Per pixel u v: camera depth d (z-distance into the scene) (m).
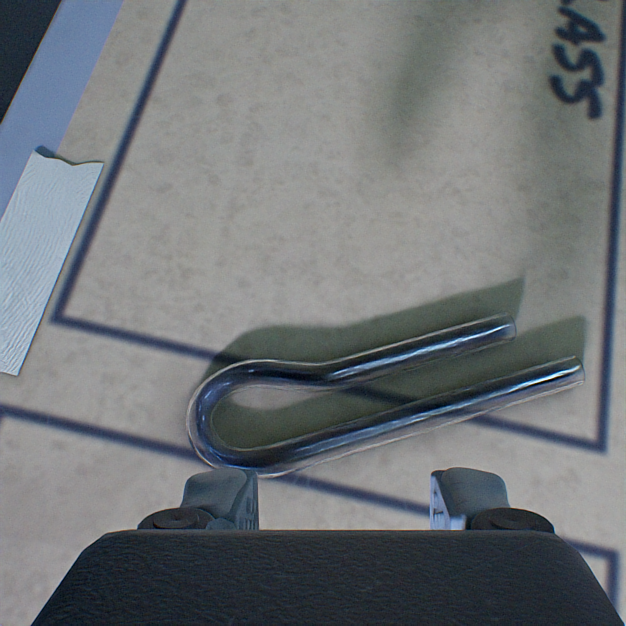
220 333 0.256
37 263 0.261
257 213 0.277
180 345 0.253
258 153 0.288
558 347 0.264
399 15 0.322
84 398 0.243
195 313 0.259
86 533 0.227
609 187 0.294
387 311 0.265
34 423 0.239
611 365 0.263
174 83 0.298
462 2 0.328
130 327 0.255
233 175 0.283
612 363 0.263
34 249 0.263
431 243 0.277
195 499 0.141
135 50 0.303
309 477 0.239
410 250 0.276
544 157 0.298
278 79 0.303
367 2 0.324
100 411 0.242
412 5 0.325
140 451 0.238
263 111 0.296
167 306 0.259
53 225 0.267
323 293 0.266
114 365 0.249
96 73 0.297
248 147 0.288
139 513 0.230
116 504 0.231
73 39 0.304
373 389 0.252
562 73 0.316
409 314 0.265
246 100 0.297
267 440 0.243
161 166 0.282
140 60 0.301
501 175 0.292
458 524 0.131
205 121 0.292
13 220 0.267
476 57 0.316
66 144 0.282
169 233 0.270
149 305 0.258
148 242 0.268
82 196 0.273
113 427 0.240
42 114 0.288
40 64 0.298
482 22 0.325
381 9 0.323
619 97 0.313
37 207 0.269
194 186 0.279
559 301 0.272
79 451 0.236
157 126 0.289
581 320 0.269
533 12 0.329
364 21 0.319
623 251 0.283
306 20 0.317
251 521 0.145
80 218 0.269
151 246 0.268
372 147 0.293
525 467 0.246
